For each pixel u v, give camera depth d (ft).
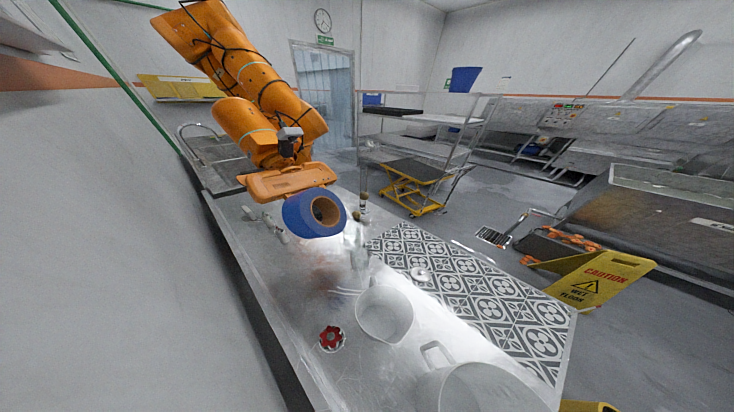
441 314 1.539
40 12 2.127
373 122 15.150
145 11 6.023
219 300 1.231
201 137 6.881
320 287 1.726
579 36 9.858
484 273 1.899
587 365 3.231
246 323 1.384
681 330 3.757
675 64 8.501
